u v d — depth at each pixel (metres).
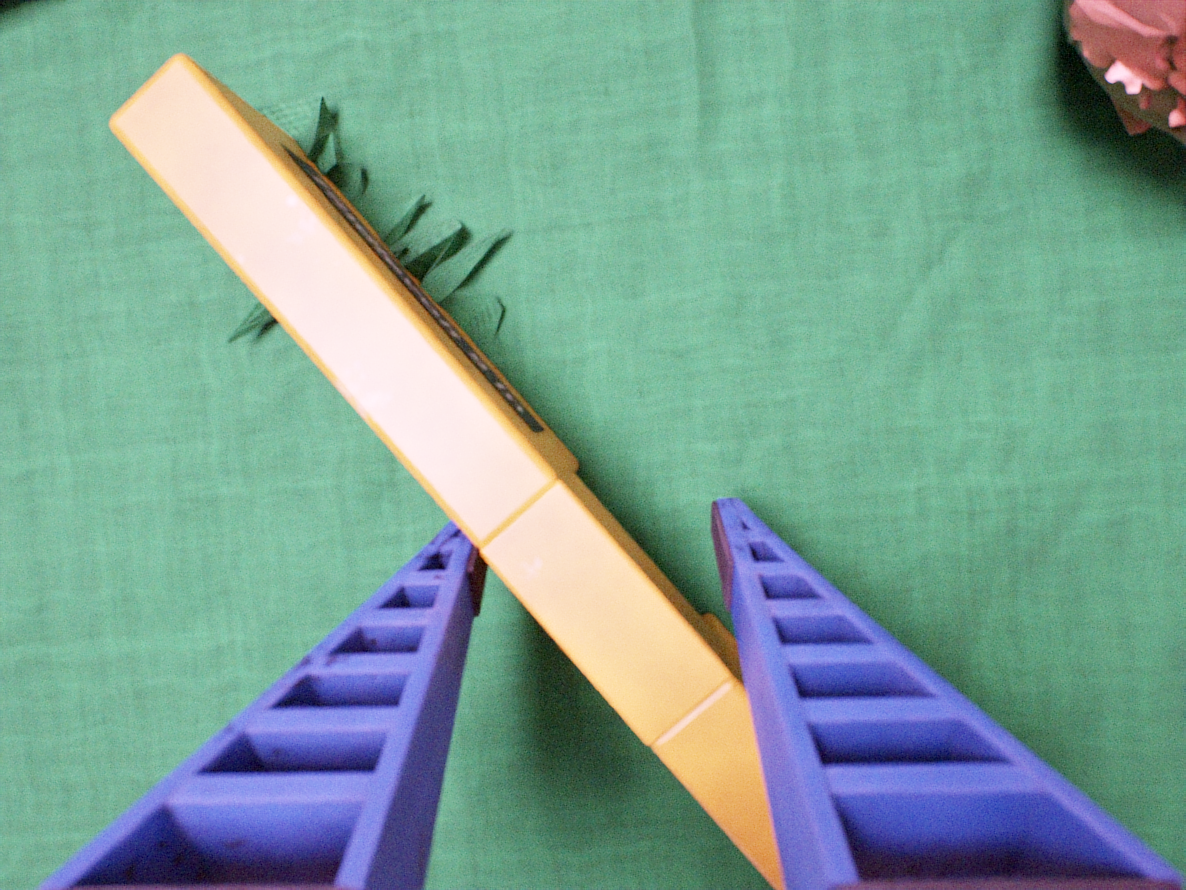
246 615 0.163
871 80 0.150
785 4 0.151
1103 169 0.148
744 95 0.152
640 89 0.153
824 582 0.111
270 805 0.080
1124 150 0.147
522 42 0.155
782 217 0.152
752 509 0.154
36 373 0.165
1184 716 0.150
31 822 0.168
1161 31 0.107
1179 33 0.105
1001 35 0.148
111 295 0.163
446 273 0.151
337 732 0.089
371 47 0.157
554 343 0.156
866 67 0.150
